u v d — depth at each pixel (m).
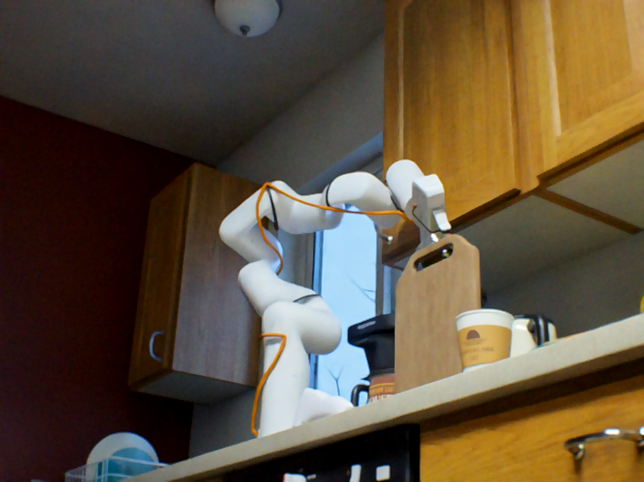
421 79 2.170
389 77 2.292
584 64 1.714
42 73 3.364
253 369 3.159
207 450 3.335
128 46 3.197
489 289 2.253
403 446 1.423
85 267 3.474
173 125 3.667
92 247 3.517
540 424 1.195
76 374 3.316
